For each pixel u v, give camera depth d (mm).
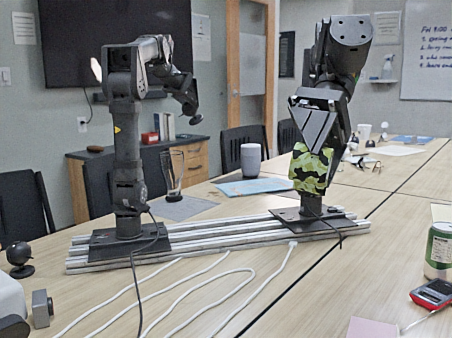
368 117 4037
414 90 3709
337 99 529
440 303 689
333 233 1028
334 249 961
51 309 676
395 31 3708
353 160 1901
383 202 1332
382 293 765
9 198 1277
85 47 2682
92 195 1421
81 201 2758
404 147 2292
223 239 959
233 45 3837
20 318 487
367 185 1516
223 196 1397
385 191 1443
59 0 2478
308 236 1010
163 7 3203
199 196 1401
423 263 883
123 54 902
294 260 905
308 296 758
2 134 2381
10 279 655
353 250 955
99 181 1501
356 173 1704
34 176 1313
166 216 1201
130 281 823
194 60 3698
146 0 3051
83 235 993
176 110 3589
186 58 3499
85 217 2769
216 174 4222
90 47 2713
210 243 933
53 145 2670
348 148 2135
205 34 3776
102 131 2974
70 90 2717
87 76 2725
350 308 718
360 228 1055
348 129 585
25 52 2425
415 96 3715
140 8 3015
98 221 1172
